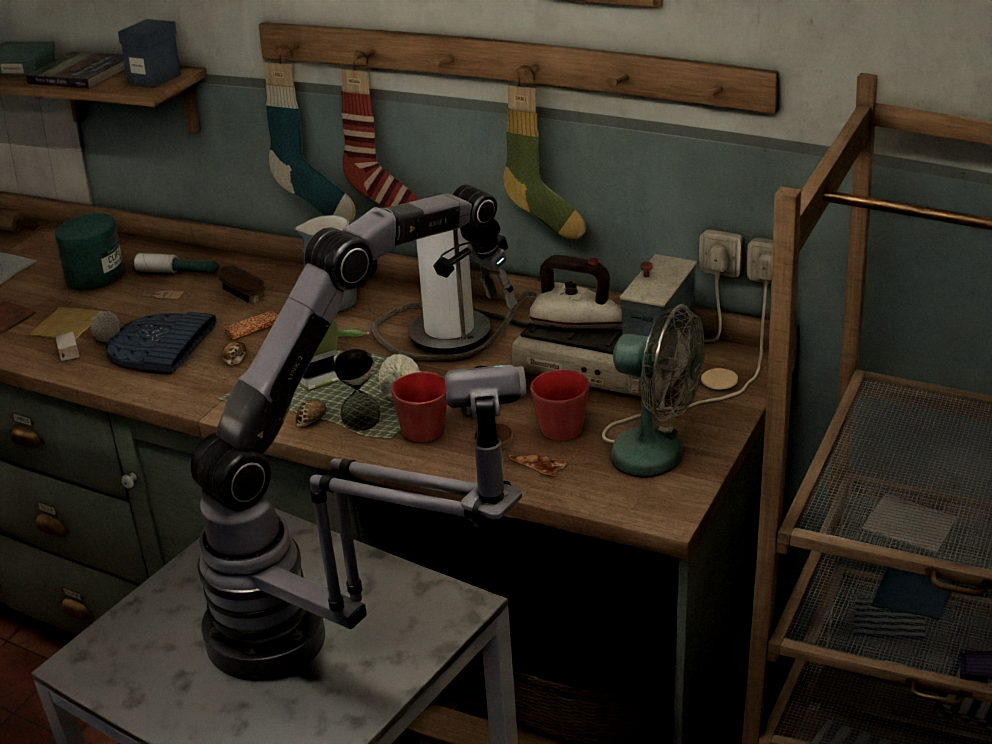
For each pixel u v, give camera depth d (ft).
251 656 7.069
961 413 8.465
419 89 9.404
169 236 11.044
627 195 9.107
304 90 9.831
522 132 8.950
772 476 7.096
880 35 7.789
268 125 9.847
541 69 8.846
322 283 6.750
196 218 10.921
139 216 11.089
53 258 10.952
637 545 7.589
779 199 6.314
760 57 8.207
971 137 7.564
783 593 10.169
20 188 11.664
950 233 8.206
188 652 7.326
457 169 9.596
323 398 8.853
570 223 9.137
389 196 9.670
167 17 10.046
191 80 9.992
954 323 8.489
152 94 9.683
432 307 9.216
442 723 9.862
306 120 9.957
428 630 7.423
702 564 7.937
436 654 7.255
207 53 10.049
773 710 8.249
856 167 7.963
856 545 7.096
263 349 6.797
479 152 9.448
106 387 9.129
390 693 7.011
